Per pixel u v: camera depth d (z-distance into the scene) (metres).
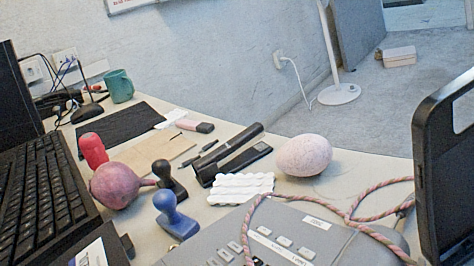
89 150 0.414
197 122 0.572
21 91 0.626
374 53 2.653
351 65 2.429
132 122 0.656
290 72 2.109
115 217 0.326
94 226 0.306
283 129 1.797
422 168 0.170
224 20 1.731
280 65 1.986
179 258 0.210
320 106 1.972
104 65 1.174
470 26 2.395
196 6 1.601
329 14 2.583
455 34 2.430
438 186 0.186
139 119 0.668
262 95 1.879
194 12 1.587
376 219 0.231
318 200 0.297
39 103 0.778
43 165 0.445
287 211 0.267
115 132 0.611
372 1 2.840
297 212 0.263
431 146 0.181
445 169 0.186
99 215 0.313
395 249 0.170
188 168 0.430
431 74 1.894
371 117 1.640
